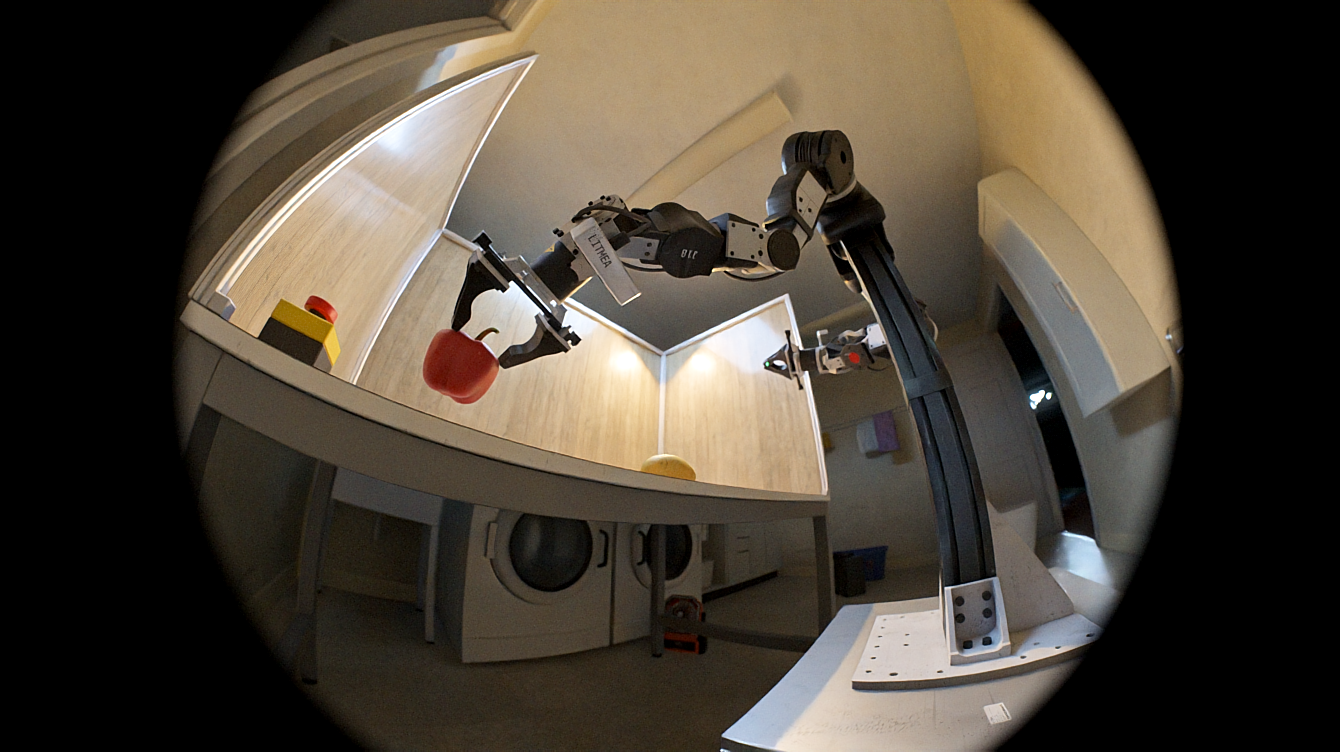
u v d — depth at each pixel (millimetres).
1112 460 561
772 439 1181
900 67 829
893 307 375
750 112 1140
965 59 659
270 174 184
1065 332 708
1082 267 558
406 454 195
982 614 156
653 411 1644
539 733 396
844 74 937
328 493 463
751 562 2452
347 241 321
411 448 200
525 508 260
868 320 2581
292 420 125
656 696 669
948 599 185
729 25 820
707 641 1182
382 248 502
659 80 1057
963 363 2300
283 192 123
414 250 803
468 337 271
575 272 296
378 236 445
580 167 1447
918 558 2001
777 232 360
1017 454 1650
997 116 733
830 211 463
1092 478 727
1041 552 987
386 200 390
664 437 1601
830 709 140
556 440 1157
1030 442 1589
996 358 2045
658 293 2368
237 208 143
